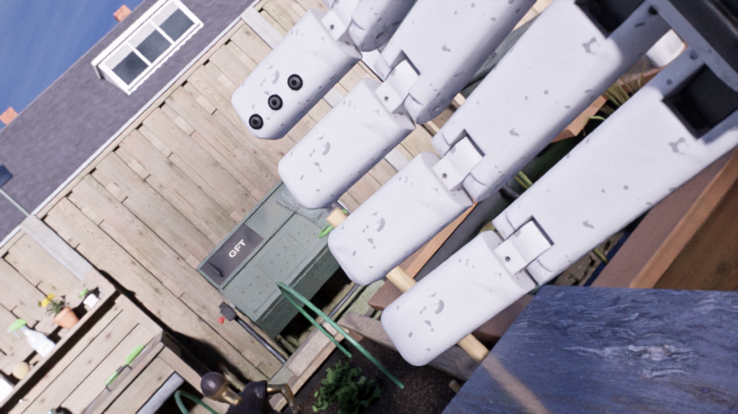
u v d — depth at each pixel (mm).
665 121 104
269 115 155
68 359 3826
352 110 144
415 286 142
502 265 132
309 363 2288
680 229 1228
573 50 111
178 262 4070
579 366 791
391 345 1812
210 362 4106
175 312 4047
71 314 3745
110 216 3998
